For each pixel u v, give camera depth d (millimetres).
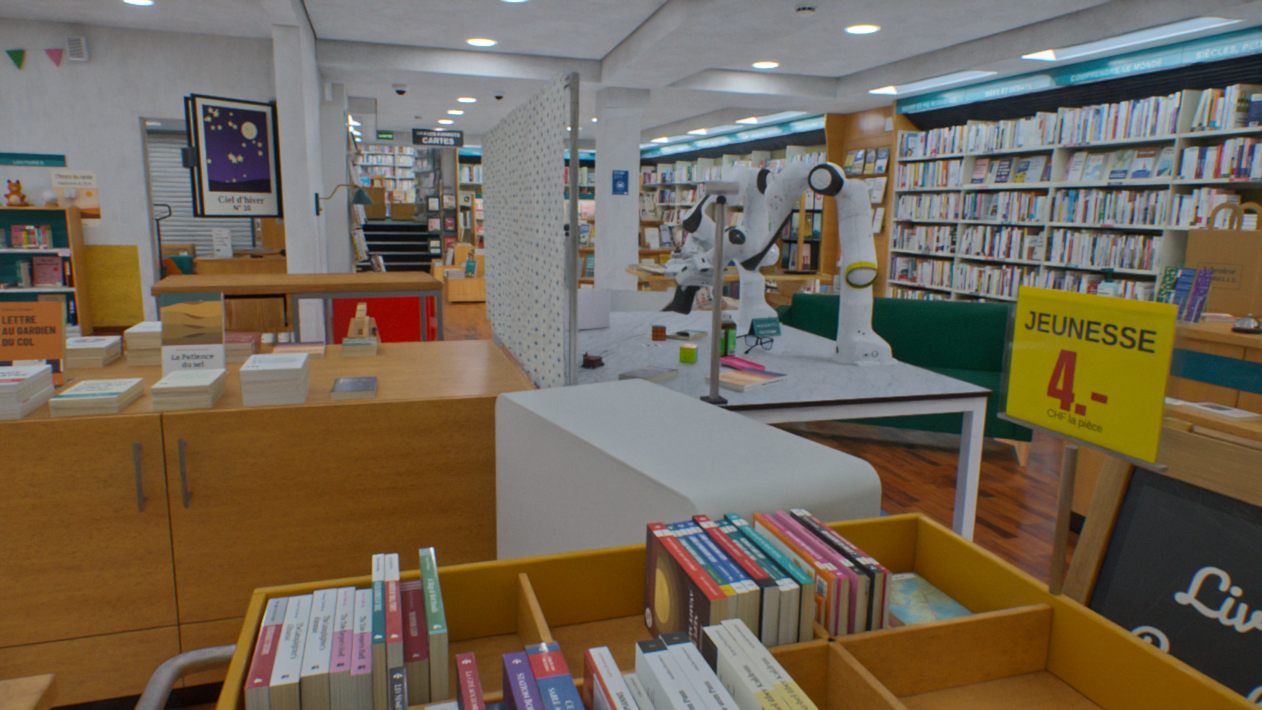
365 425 2023
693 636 906
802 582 897
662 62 5549
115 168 7568
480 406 2103
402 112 10507
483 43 5894
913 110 6956
